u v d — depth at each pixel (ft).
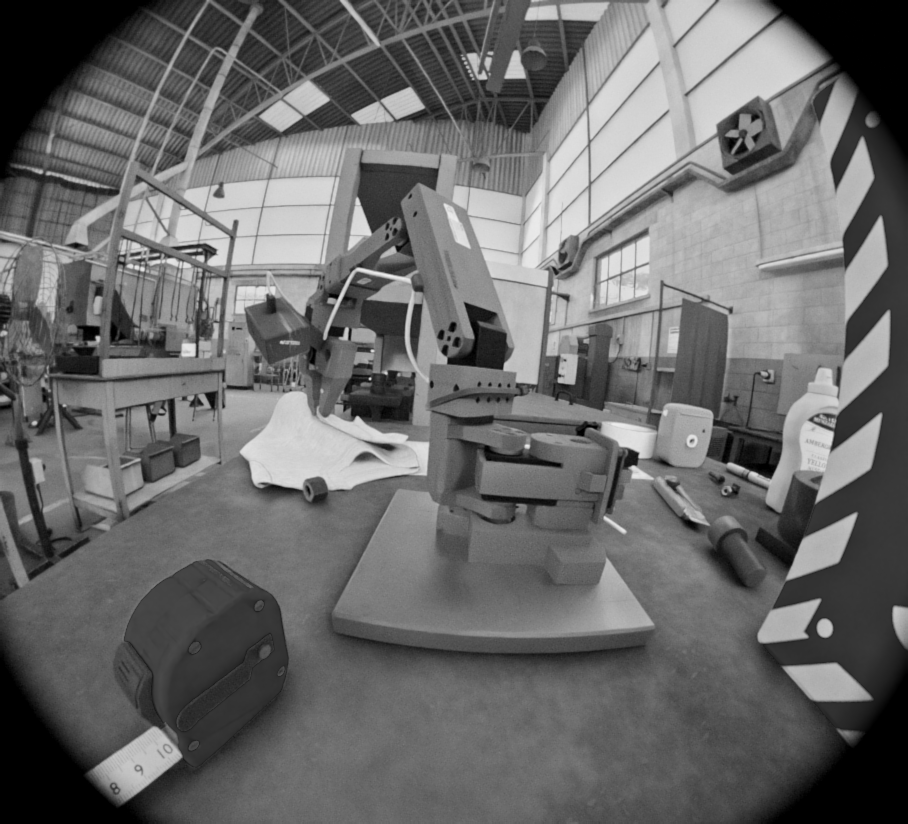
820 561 0.273
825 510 0.286
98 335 9.949
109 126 13.950
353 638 0.395
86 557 0.346
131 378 3.517
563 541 0.558
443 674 0.352
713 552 0.667
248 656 0.227
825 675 0.189
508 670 0.365
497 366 0.640
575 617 0.421
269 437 1.319
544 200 24.144
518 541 0.559
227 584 0.238
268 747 0.200
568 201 20.286
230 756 0.173
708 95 6.565
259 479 0.826
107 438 3.103
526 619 0.419
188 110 17.366
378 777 0.198
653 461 1.664
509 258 32.048
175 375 4.628
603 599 0.462
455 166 1.923
